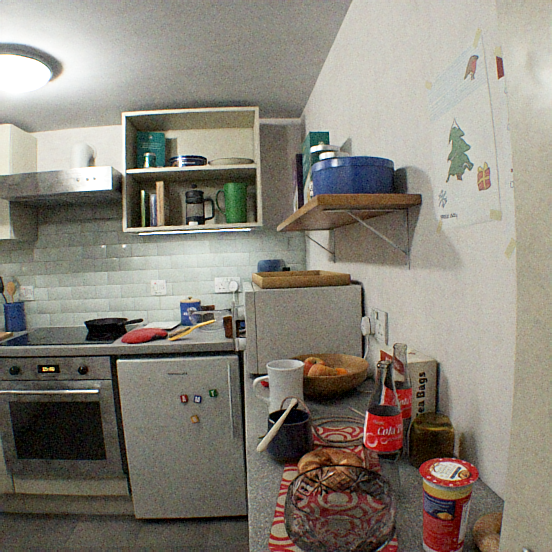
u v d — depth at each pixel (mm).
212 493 1866
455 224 707
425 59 763
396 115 944
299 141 2436
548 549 263
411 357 814
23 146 2128
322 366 1063
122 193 2049
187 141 2358
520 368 310
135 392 1812
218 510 1873
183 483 1852
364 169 864
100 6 1146
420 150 830
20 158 2099
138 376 1809
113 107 2041
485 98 578
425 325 853
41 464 1785
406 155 905
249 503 601
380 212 1012
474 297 656
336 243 1654
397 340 1020
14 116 1986
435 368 784
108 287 2377
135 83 1769
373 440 580
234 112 2107
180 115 2099
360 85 1205
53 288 2347
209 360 1834
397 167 965
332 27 1375
